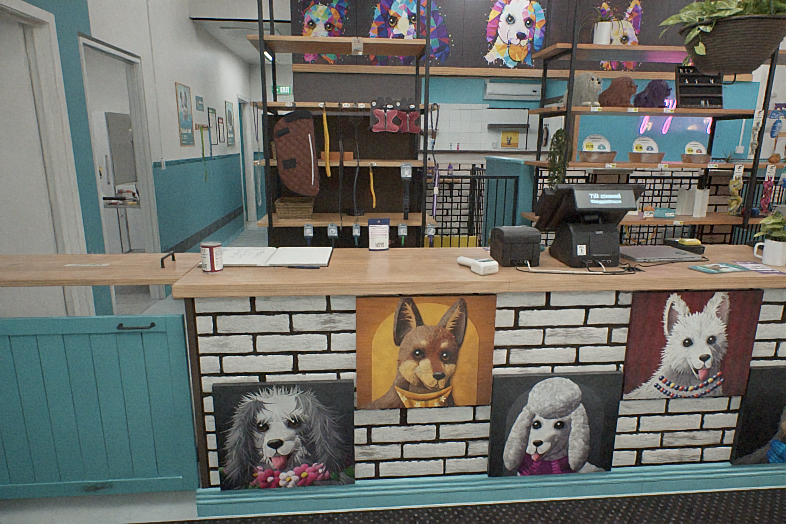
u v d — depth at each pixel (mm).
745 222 3500
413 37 5603
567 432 1964
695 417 2028
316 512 1951
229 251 2137
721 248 2361
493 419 1922
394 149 3693
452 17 5589
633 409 1994
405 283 1749
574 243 1949
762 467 2101
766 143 7513
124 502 1999
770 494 2076
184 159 5147
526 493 2020
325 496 1939
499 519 1924
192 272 1843
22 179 2956
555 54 3371
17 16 2645
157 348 1820
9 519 1904
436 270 1905
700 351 1930
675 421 2024
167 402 1873
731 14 1745
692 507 1997
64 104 2968
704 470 2078
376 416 1902
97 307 3356
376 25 5540
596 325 1897
